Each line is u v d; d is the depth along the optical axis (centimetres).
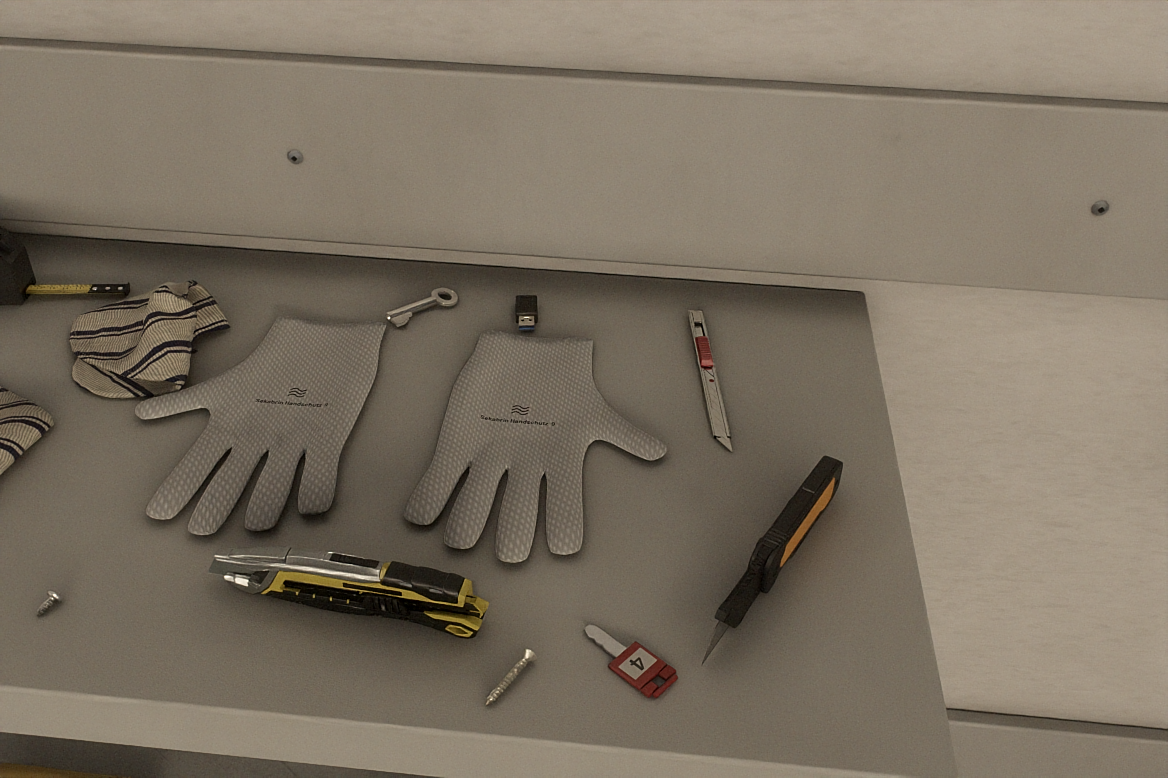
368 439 73.7
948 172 80.8
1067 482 99.3
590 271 91.3
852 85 79.7
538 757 56.1
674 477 71.3
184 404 75.1
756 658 59.8
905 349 92.7
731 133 80.7
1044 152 79.2
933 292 89.2
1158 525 101.2
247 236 90.4
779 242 85.6
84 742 125.5
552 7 78.6
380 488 69.9
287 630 60.7
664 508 69.0
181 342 78.0
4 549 65.2
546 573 64.4
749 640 60.8
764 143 80.9
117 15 82.3
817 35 77.8
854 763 54.7
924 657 60.1
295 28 81.4
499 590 63.3
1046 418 95.4
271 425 74.0
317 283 89.0
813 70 79.4
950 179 81.1
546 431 74.1
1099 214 81.3
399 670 58.7
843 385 79.4
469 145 83.4
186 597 62.5
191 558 64.9
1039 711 118.2
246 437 72.7
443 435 73.0
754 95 78.8
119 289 86.7
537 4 78.6
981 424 96.5
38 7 82.5
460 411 75.0
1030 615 109.8
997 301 89.1
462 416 74.5
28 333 82.7
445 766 57.4
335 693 57.5
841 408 77.3
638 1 77.7
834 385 79.4
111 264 90.7
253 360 79.5
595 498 69.6
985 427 96.6
